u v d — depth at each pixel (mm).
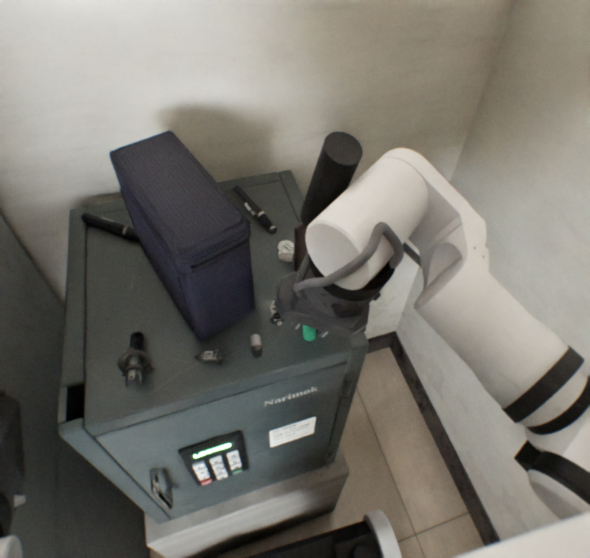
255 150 811
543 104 746
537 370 312
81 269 651
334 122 822
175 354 567
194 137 752
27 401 677
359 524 1106
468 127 945
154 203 482
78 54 602
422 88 830
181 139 747
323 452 893
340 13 676
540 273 832
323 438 823
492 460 1128
